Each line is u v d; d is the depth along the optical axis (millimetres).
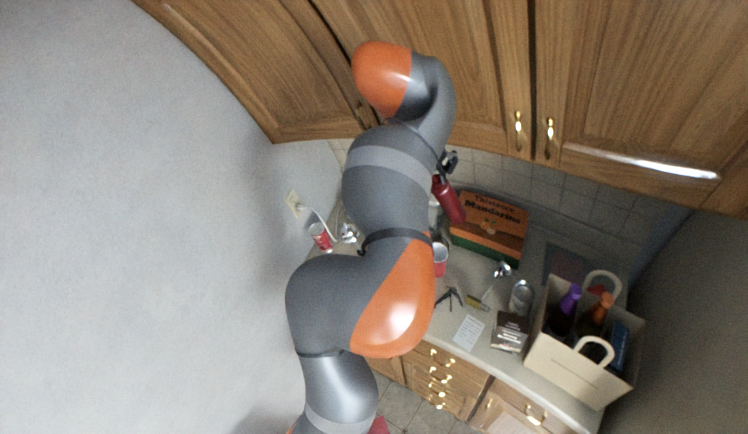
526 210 398
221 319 1091
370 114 445
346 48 304
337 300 337
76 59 471
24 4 317
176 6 381
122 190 714
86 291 810
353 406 424
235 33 415
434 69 148
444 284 693
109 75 528
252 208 920
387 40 222
